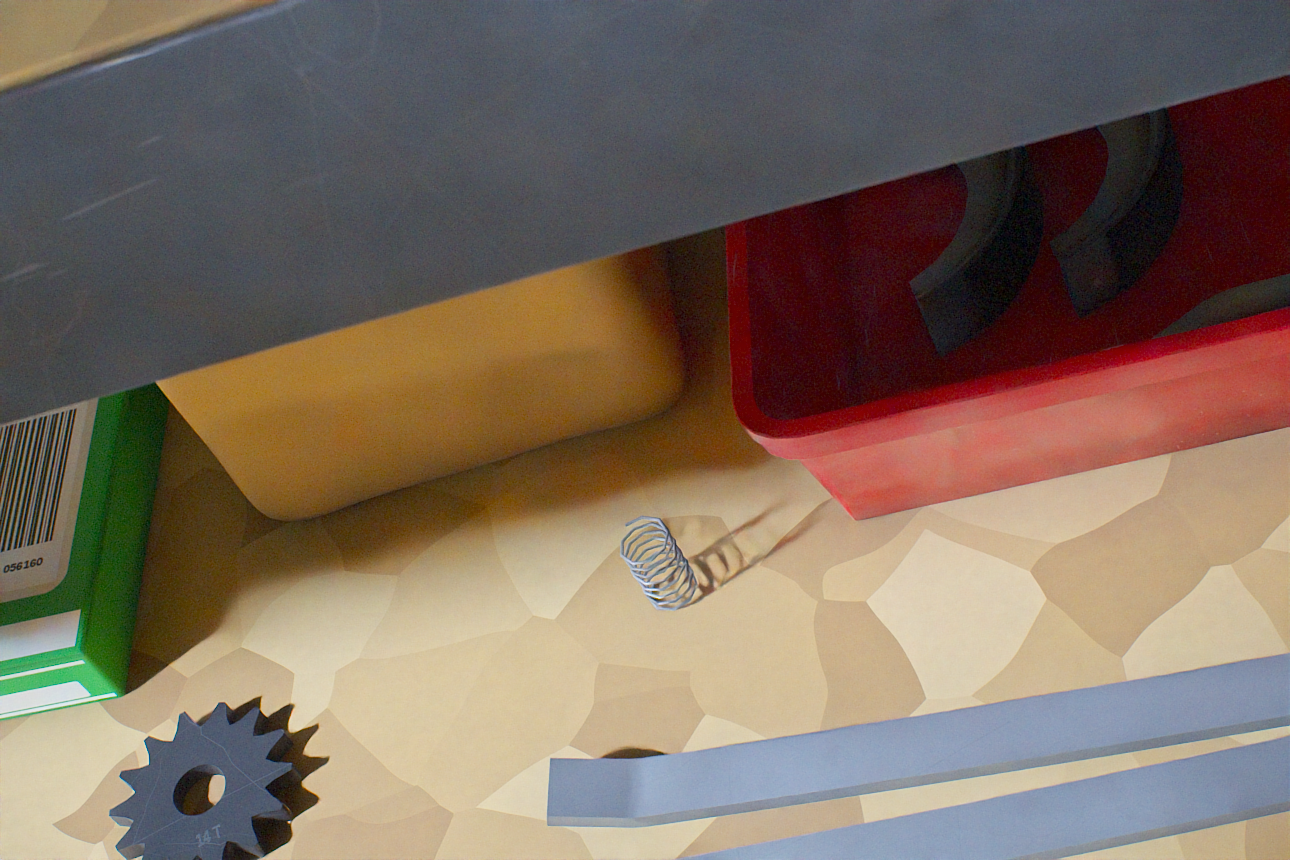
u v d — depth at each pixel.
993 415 0.662
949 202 0.795
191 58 0.311
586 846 0.689
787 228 0.758
